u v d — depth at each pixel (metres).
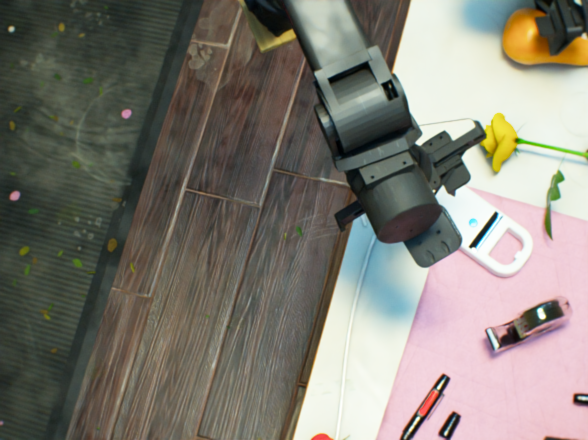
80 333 2.216
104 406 2.173
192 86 2.340
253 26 1.375
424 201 0.944
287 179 2.256
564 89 1.311
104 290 2.237
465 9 1.355
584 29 1.194
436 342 1.247
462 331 1.246
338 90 0.918
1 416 2.189
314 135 2.274
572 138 1.293
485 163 1.298
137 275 2.239
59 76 2.381
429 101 1.328
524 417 1.211
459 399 1.226
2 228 2.301
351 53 0.919
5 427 2.181
